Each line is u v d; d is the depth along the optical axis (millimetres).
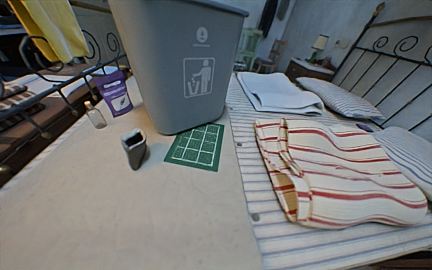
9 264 181
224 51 377
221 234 276
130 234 252
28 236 218
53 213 255
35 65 1224
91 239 232
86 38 1479
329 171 374
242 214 322
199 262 226
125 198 303
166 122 422
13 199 256
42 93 375
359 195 291
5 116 295
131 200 303
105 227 254
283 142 471
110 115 506
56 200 272
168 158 404
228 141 506
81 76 502
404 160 465
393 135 588
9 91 394
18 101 412
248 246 258
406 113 803
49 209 258
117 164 362
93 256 209
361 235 321
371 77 1004
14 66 1139
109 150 391
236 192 362
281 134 485
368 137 467
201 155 433
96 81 396
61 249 209
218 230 283
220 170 407
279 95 760
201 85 407
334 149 464
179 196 330
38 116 465
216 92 466
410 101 755
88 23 1472
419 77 747
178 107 408
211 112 519
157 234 261
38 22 334
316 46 1358
